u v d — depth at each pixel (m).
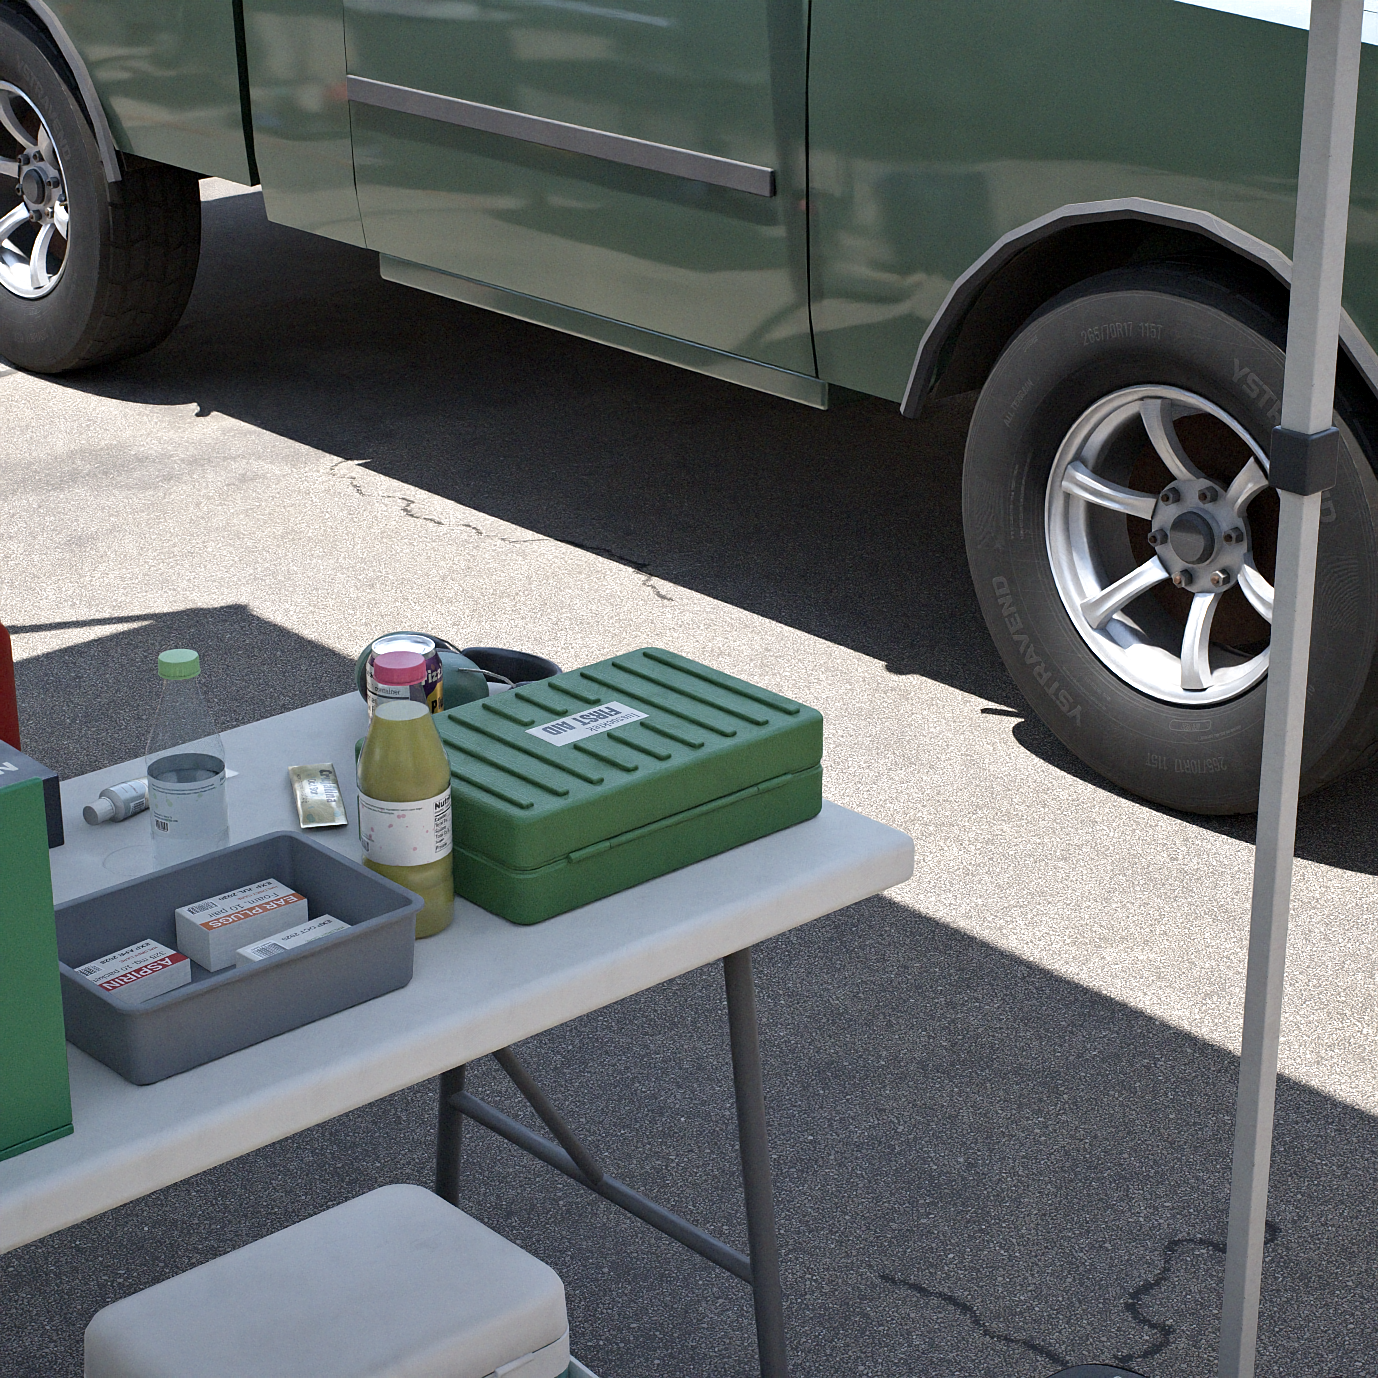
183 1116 2.149
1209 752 4.331
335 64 5.486
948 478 5.945
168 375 6.650
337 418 6.341
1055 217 4.268
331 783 2.660
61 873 2.524
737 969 2.634
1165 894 4.198
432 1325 2.621
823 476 5.960
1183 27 4.044
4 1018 2.059
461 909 2.458
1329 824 4.413
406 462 6.055
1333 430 2.662
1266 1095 2.901
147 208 6.306
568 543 5.591
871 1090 3.691
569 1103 3.664
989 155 4.353
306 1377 2.550
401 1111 3.648
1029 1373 3.139
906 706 4.843
